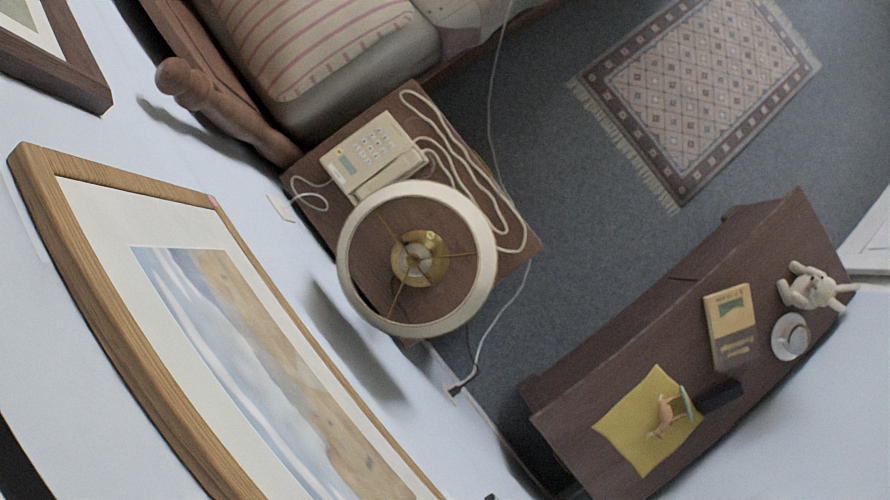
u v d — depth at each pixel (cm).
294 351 63.6
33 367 24.5
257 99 160.7
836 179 207.2
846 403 122.9
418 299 142.8
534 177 207.3
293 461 42.9
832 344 152.6
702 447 153.5
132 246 42.3
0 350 22.6
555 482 202.3
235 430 38.1
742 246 156.1
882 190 206.9
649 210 206.7
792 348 144.0
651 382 154.4
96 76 54.6
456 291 142.9
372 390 90.7
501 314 205.2
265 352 55.0
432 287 142.9
